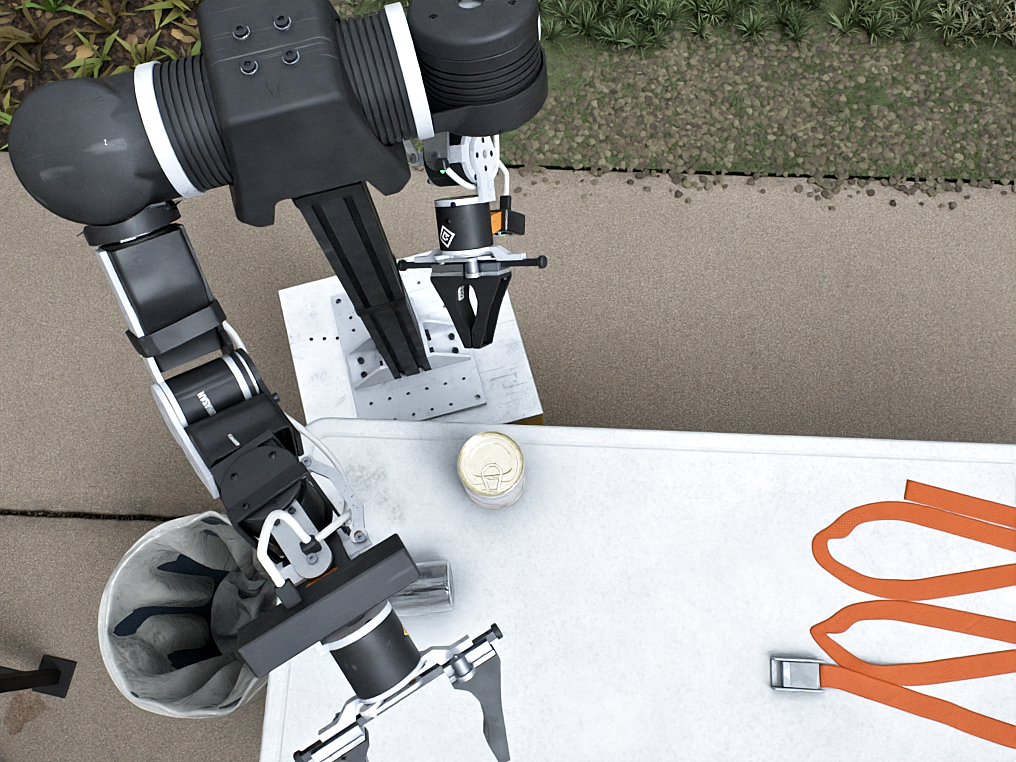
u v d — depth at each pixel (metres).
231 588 1.699
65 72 2.016
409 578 0.563
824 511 1.000
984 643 0.959
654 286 1.867
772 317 1.845
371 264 0.906
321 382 1.327
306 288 1.369
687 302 1.856
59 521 1.747
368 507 1.008
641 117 1.972
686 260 1.882
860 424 1.780
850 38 2.020
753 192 1.923
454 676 0.642
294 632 0.545
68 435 1.795
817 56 2.010
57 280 1.887
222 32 0.598
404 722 0.945
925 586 0.976
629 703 0.947
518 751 0.936
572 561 0.989
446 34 0.609
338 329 1.339
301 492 0.656
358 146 0.647
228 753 1.627
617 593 0.979
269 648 0.542
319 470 0.655
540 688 0.953
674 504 1.005
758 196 1.921
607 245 1.894
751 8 2.047
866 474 1.011
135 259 0.653
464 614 0.975
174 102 0.610
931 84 1.986
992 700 0.944
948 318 1.839
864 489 1.006
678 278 1.871
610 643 0.964
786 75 1.995
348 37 0.619
